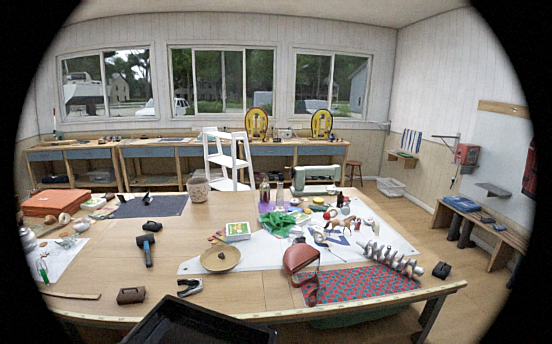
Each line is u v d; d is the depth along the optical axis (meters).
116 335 1.210
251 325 0.697
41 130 3.494
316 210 1.953
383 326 1.354
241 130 4.019
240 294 1.090
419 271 1.137
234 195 2.234
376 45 3.831
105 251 1.332
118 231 1.556
